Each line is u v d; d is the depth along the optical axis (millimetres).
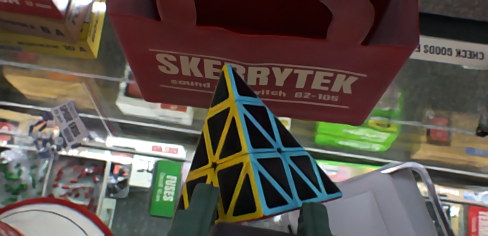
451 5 1712
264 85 505
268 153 276
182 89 539
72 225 518
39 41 574
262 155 269
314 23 587
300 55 440
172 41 439
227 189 269
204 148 302
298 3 556
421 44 618
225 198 269
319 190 298
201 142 307
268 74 483
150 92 558
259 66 469
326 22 582
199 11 590
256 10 576
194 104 577
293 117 580
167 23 409
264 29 613
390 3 520
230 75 299
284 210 255
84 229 526
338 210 492
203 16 599
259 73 481
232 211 260
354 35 392
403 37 447
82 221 535
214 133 295
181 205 311
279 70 476
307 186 289
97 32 598
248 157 260
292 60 452
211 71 491
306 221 244
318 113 557
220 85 303
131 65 498
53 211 530
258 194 245
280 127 308
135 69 505
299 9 565
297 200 270
